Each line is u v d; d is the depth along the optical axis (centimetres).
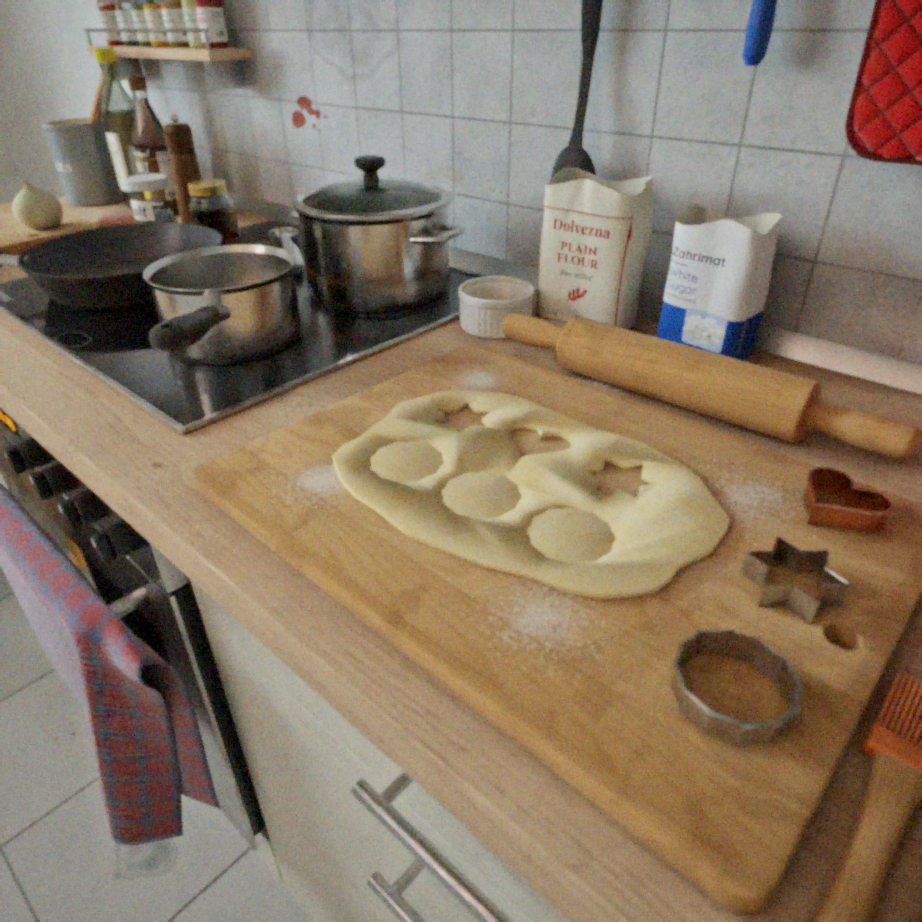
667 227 77.5
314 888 85.1
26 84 184.3
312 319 82.4
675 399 62.0
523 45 80.3
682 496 48.5
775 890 28.5
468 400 61.1
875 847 29.1
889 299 65.4
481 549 43.9
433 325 80.5
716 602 40.4
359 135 104.9
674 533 45.1
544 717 33.9
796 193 67.1
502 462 52.5
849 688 35.2
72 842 119.3
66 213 132.1
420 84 92.9
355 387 68.1
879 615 39.4
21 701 144.3
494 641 38.1
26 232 113.4
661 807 30.0
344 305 83.9
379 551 44.6
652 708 34.3
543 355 74.0
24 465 76.0
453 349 75.6
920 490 52.3
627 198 68.6
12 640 158.6
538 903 42.0
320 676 40.1
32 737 136.9
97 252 100.5
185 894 111.9
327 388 68.0
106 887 113.0
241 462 53.8
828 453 56.9
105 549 62.2
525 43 80.0
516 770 33.2
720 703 34.5
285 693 59.6
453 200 97.5
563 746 32.5
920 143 56.6
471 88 87.6
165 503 52.0
